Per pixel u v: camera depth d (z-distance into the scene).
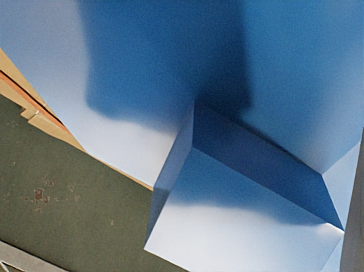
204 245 0.124
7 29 0.126
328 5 0.132
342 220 0.159
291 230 0.124
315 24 0.134
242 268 0.127
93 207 1.002
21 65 0.130
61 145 0.969
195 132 0.120
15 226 0.916
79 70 0.132
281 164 0.138
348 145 0.149
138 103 0.137
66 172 0.973
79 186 0.987
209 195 0.118
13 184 0.916
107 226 1.018
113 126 0.139
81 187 0.989
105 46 0.130
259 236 0.124
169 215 0.119
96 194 1.006
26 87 0.653
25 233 0.926
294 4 0.131
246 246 0.125
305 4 0.131
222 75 0.136
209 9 0.129
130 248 1.044
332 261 0.164
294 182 0.133
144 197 1.066
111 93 0.135
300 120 0.144
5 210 0.907
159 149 0.143
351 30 0.135
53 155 0.960
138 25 0.129
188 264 0.125
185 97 0.138
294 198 0.124
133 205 1.051
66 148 0.975
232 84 0.138
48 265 0.943
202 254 0.124
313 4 0.132
